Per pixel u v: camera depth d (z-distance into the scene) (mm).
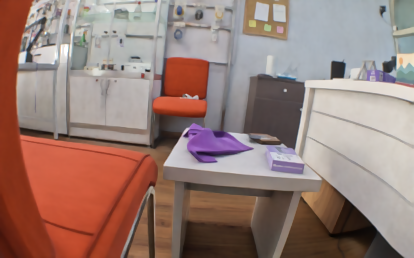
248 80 2202
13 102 70
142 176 342
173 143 2130
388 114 510
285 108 1942
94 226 194
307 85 1081
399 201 381
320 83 940
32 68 1273
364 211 568
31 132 1885
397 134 456
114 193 261
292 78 1890
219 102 2258
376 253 483
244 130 2267
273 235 611
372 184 559
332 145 856
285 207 560
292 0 1993
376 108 578
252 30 2077
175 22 1987
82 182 261
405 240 309
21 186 77
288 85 1894
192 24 2044
